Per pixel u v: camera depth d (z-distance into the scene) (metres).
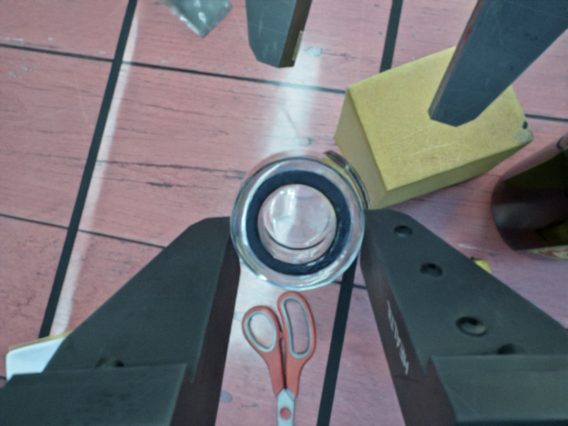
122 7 0.498
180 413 0.071
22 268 0.457
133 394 0.070
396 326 0.098
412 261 0.111
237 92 0.461
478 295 0.097
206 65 0.472
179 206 0.447
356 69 0.449
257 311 0.408
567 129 0.411
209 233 0.131
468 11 0.444
